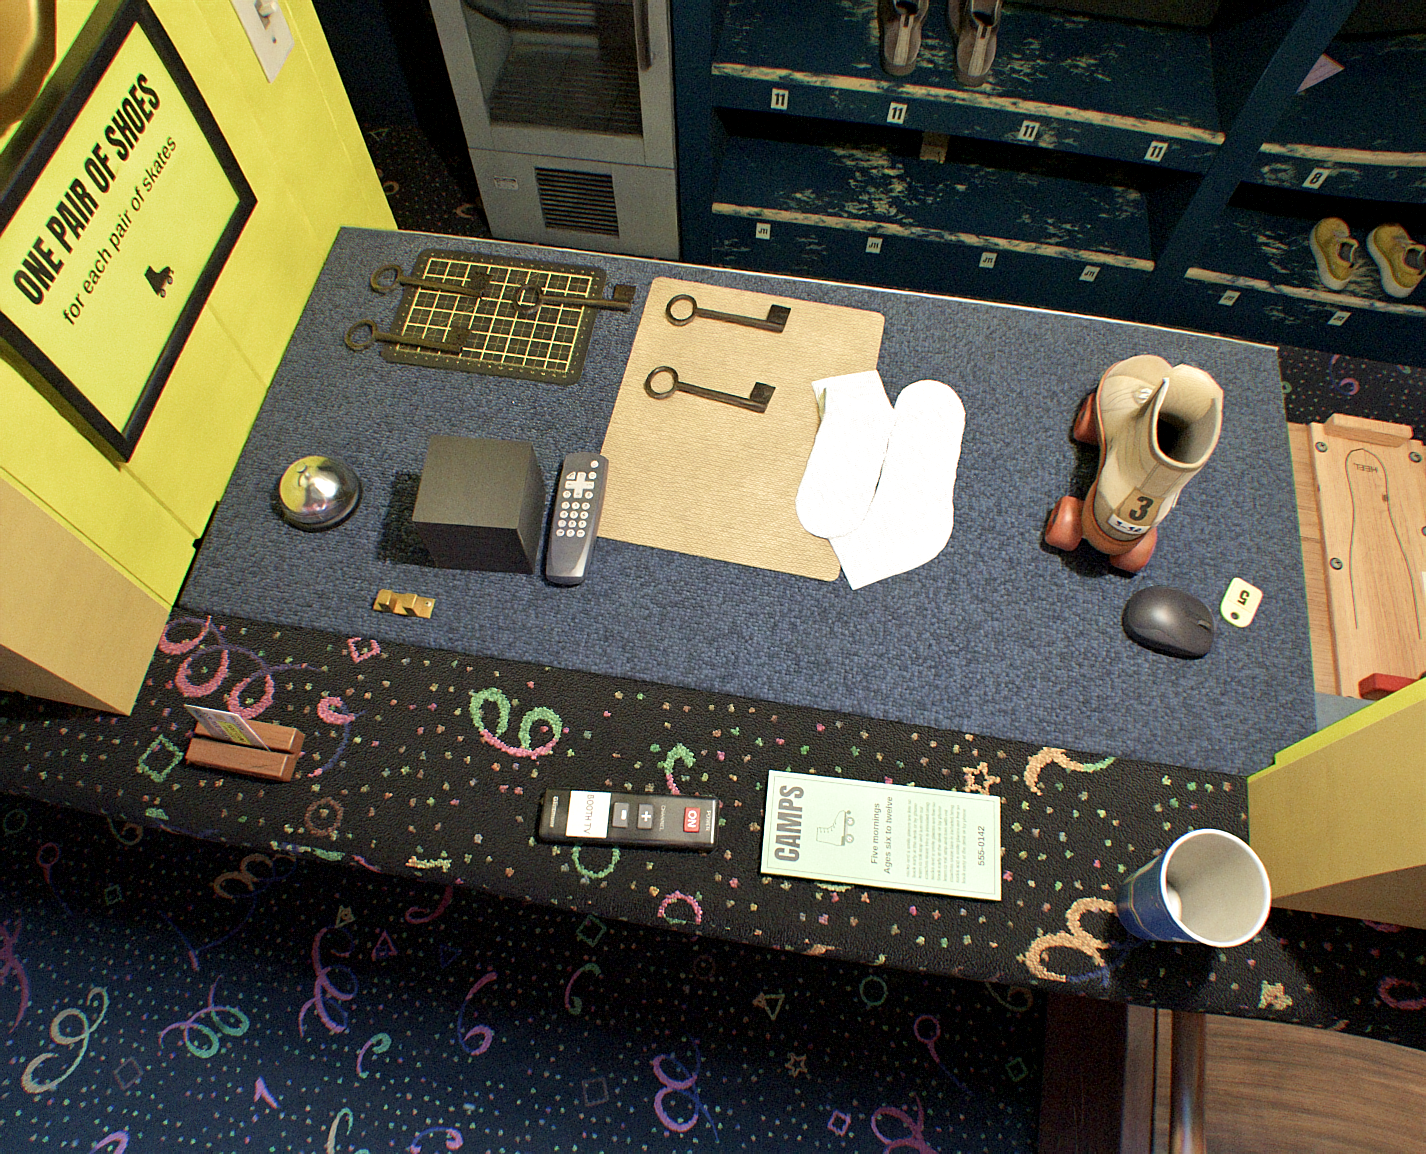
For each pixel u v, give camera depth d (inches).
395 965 70.62
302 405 41.79
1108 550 35.47
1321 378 92.15
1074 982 32.32
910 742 35.44
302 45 39.92
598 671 36.71
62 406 29.75
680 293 44.05
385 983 70.10
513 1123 66.25
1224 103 74.83
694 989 69.89
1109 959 32.29
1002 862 33.66
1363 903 30.20
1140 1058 51.48
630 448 40.63
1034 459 40.43
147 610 36.25
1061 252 88.75
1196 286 89.17
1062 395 41.77
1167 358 42.60
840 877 33.06
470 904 72.40
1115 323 43.45
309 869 73.49
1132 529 33.58
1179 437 34.30
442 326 43.37
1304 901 31.28
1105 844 33.88
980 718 35.81
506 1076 67.53
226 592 38.11
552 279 44.46
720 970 70.41
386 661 36.87
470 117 85.50
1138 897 30.59
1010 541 38.85
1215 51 78.09
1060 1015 64.13
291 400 41.90
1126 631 37.10
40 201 27.31
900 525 38.97
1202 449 31.30
